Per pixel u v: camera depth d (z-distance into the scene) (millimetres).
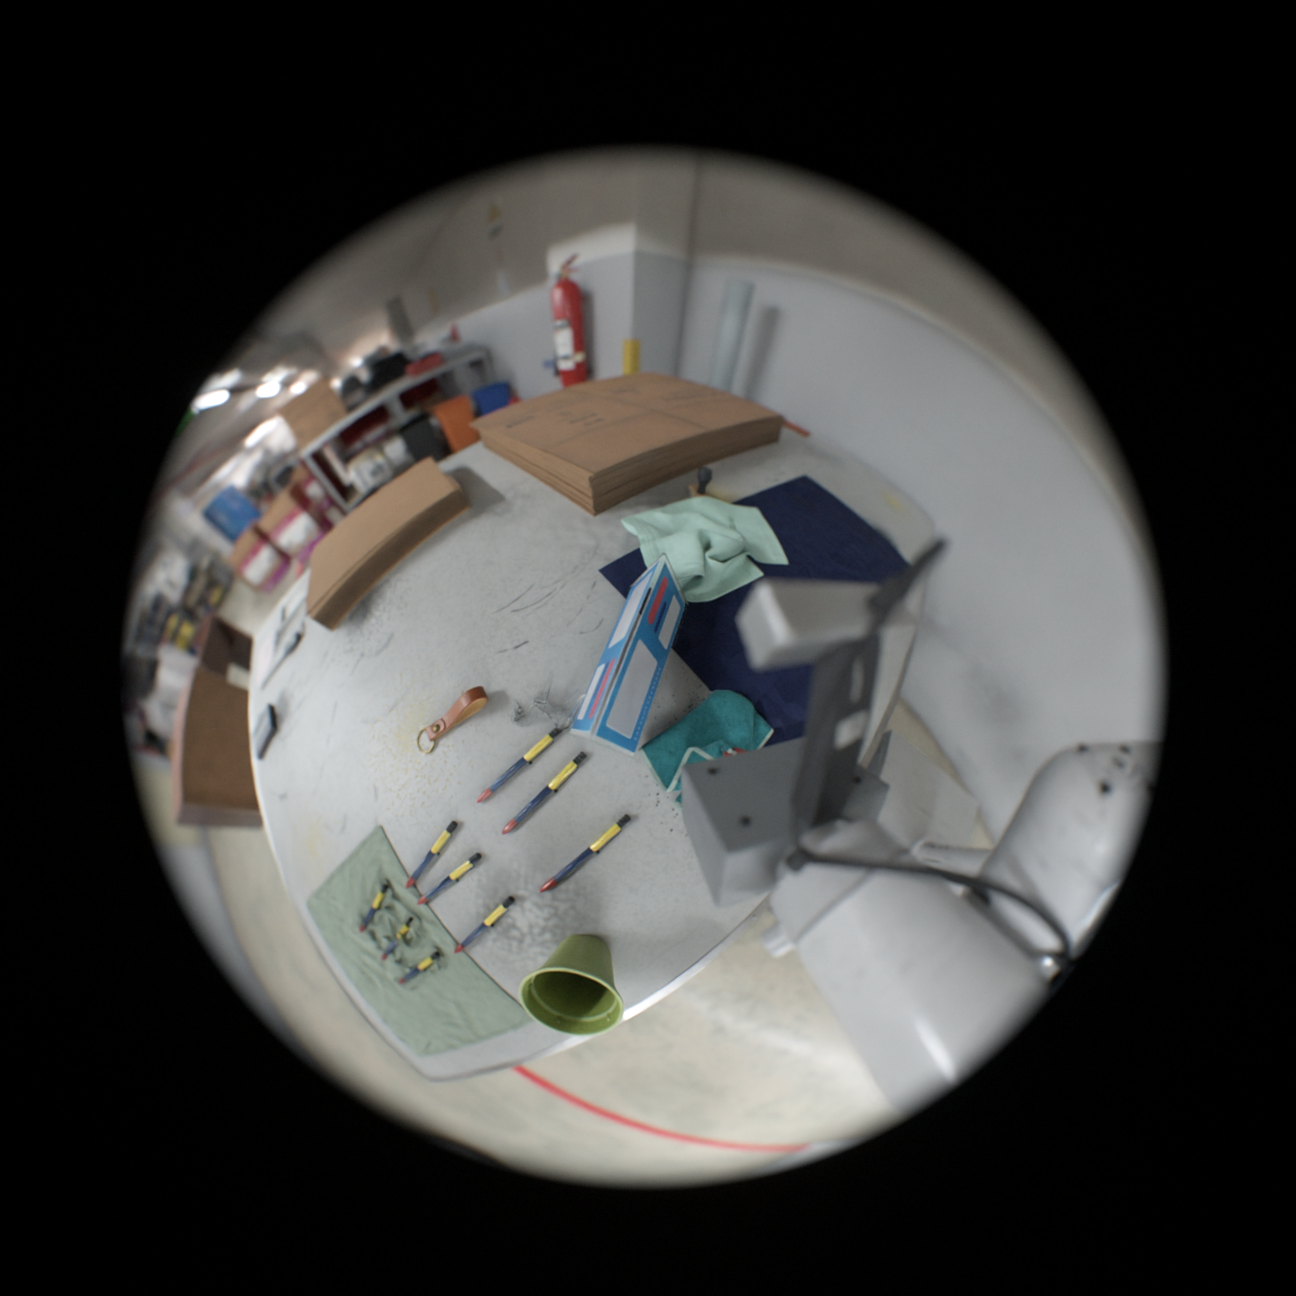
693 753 277
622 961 197
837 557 425
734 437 490
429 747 274
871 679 95
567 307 517
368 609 345
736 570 386
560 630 340
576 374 841
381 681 300
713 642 342
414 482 397
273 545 1171
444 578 370
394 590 359
